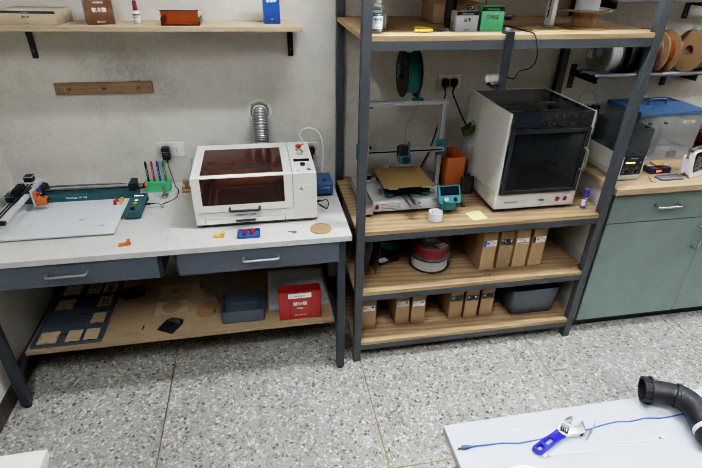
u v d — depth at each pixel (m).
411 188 2.230
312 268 2.660
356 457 1.968
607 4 2.248
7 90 2.097
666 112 2.399
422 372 2.373
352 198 2.349
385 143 2.538
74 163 2.296
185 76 2.199
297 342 2.538
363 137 1.851
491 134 2.199
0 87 2.087
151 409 2.154
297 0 2.132
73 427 2.068
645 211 2.323
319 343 2.534
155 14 2.058
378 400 2.220
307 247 2.001
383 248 2.555
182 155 2.364
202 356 2.438
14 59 2.046
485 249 2.350
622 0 2.197
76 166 2.305
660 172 2.374
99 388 2.251
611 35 1.839
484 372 2.382
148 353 2.450
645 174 2.368
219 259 1.952
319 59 2.270
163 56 2.142
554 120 2.070
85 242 1.913
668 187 2.248
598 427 1.185
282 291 2.337
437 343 2.552
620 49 2.294
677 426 1.193
